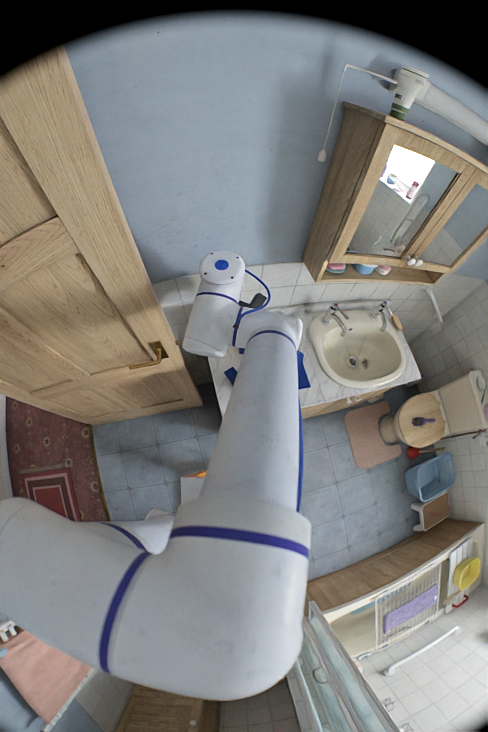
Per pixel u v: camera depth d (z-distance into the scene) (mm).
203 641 96
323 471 1780
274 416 282
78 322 618
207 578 137
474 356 1186
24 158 127
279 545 161
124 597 112
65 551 128
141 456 1793
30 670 256
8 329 491
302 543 175
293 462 255
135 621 99
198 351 546
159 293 809
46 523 148
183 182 393
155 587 126
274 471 228
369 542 1634
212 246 650
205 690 74
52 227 278
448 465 1627
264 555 152
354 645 1022
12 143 93
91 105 129
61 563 117
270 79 136
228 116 225
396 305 1186
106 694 477
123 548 162
